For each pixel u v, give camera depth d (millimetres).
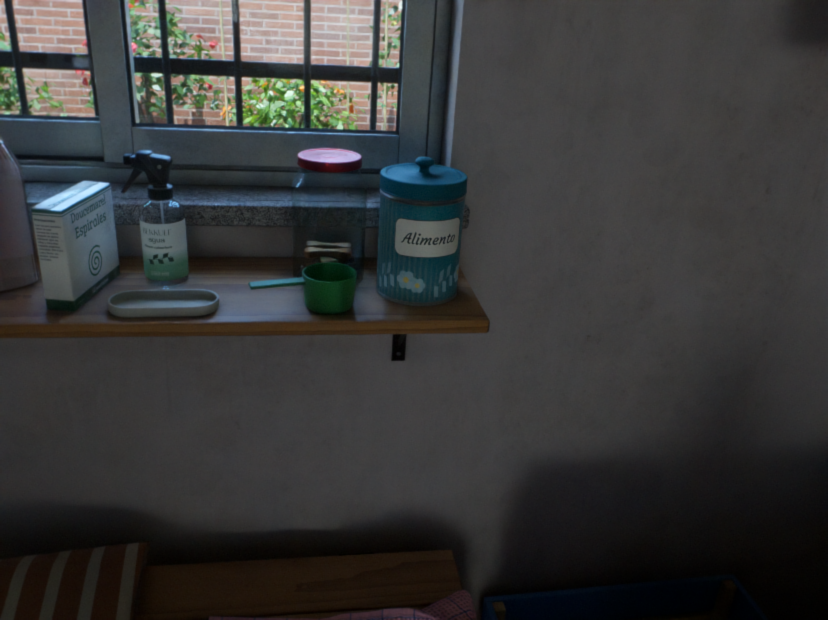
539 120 1056
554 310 1189
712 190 1139
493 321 1182
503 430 1274
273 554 1317
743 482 1402
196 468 1219
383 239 942
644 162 1105
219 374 1153
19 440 1153
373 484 1283
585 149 1084
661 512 1405
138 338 1109
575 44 1019
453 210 914
